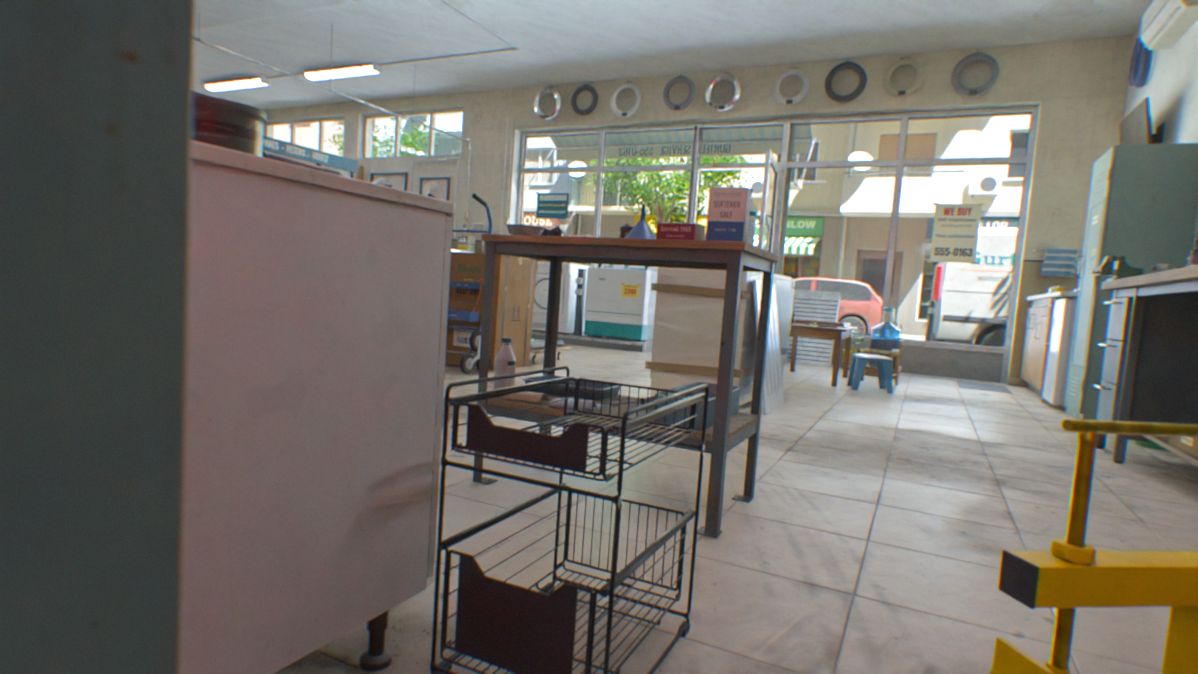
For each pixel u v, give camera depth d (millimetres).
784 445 3045
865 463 2800
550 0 6158
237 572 806
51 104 211
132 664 250
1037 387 5483
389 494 1030
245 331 785
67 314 220
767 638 1282
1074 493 818
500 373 2161
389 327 995
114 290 232
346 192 899
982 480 2648
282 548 861
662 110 8037
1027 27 6024
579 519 1874
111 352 233
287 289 830
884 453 3024
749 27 6451
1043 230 6369
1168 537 2085
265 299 804
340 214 893
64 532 226
